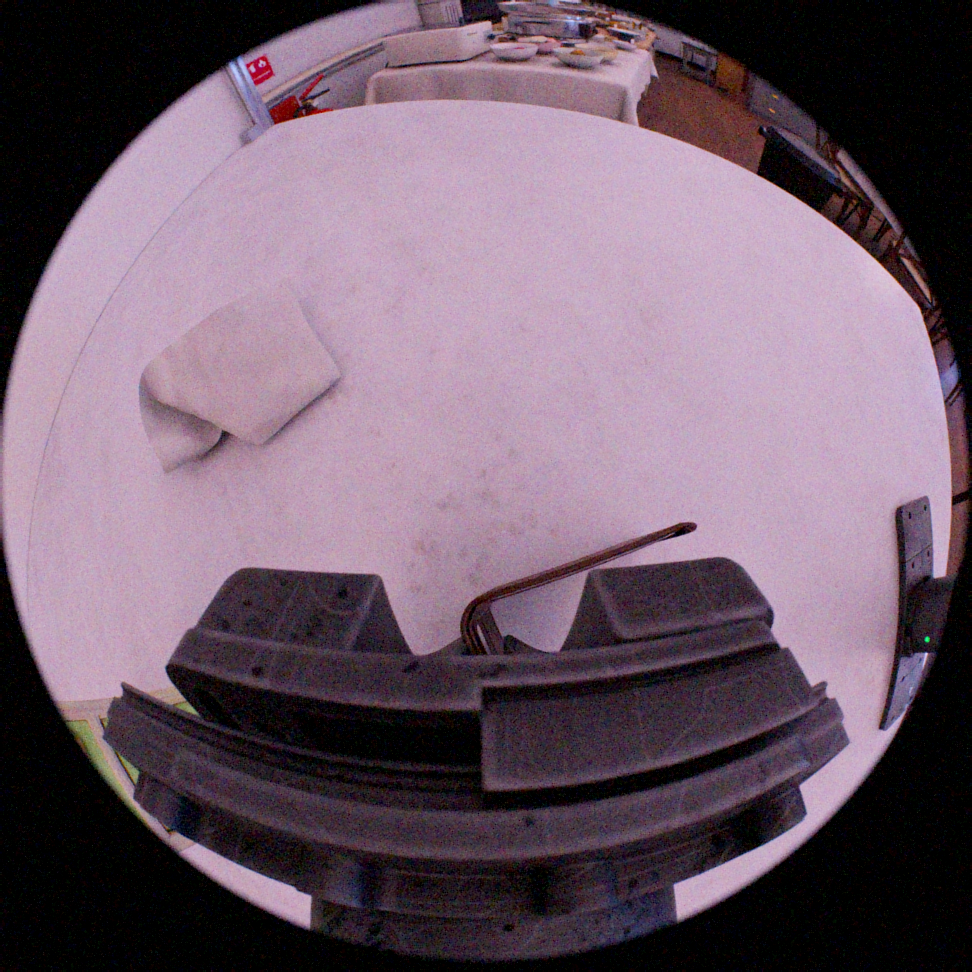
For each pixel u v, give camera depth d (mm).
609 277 232
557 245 243
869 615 158
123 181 214
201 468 228
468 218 257
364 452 217
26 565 239
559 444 208
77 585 220
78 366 301
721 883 112
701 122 1566
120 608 210
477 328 230
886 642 148
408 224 262
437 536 202
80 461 254
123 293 317
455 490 207
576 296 230
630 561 190
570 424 210
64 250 177
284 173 319
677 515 193
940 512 158
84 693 190
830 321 212
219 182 351
